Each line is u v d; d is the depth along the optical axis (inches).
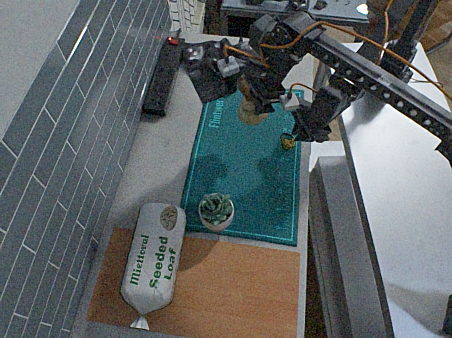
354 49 53.12
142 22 38.64
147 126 41.18
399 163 43.24
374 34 31.74
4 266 20.65
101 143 32.01
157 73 43.74
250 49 43.68
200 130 40.76
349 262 58.86
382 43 31.71
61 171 25.95
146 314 30.99
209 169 38.17
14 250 21.49
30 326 23.95
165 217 31.34
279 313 31.01
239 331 30.30
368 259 59.10
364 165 43.11
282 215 35.50
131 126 38.93
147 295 28.17
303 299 31.63
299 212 35.77
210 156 39.00
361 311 55.03
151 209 31.64
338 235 61.17
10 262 21.20
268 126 41.03
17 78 20.09
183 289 32.03
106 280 32.44
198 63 46.02
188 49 45.96
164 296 28.61
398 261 37.28
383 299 36.32
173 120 41.61
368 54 31.26
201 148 39.52
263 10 61.74
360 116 46.83
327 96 31.21
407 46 42.19
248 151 39.31
